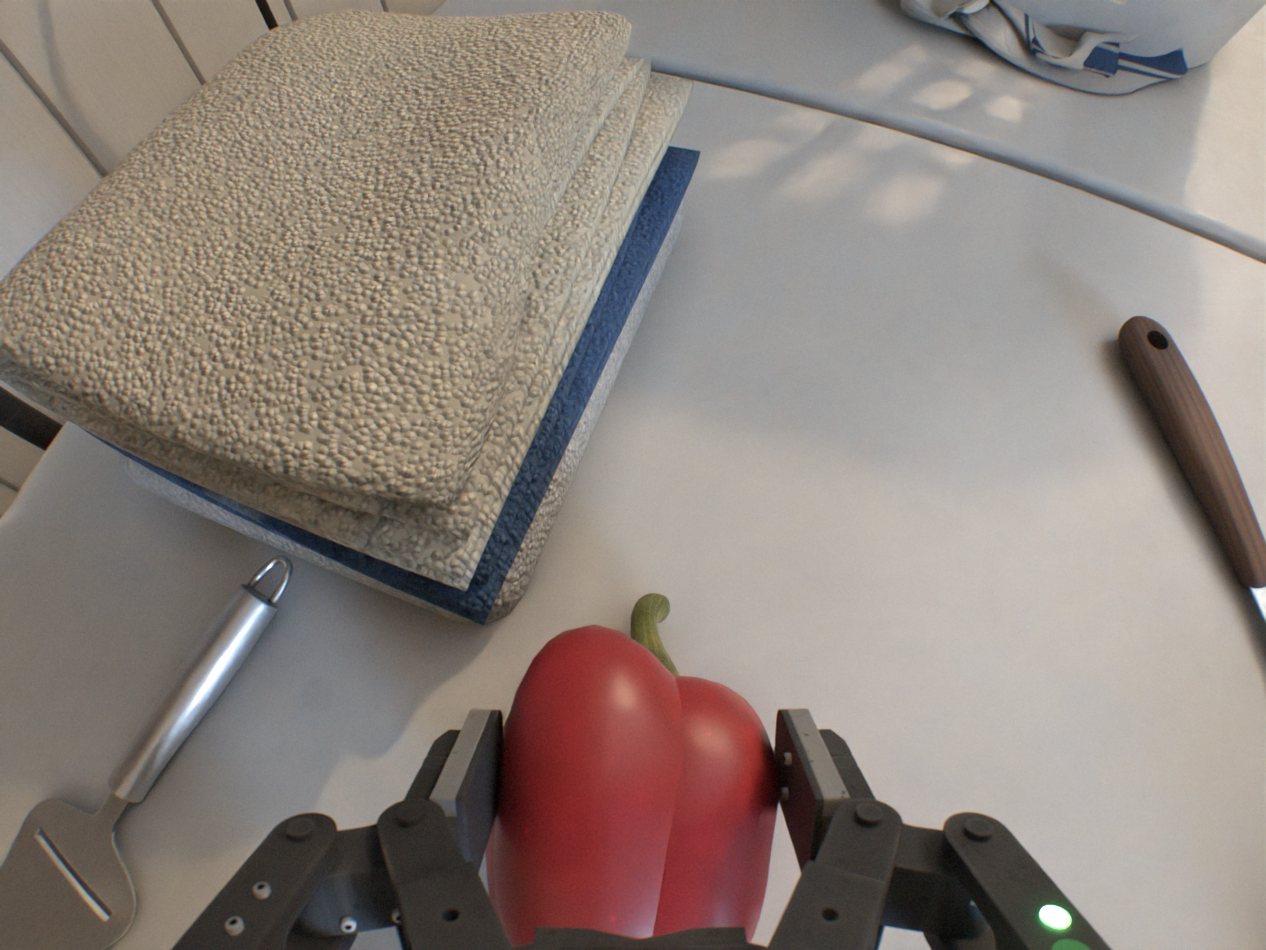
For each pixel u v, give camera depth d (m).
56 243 0.150
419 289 0.151
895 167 0.306
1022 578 0.218
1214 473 0.216
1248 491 0.226
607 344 0.215
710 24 0.366
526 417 0.165
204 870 0.187
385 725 0.207
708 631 0.216
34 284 0.143
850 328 0.265
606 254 0.188
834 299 0.272
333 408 0.139
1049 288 0.271
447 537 0.153
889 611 0.216
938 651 0.209
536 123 0.171
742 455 0.243
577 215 0.187
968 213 0.291
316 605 0.225
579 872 0.126
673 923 0.128
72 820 0.186
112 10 0.289
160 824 0.193
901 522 0.229
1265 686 0.194
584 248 0.183
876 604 0.217
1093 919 0.170
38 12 0.256
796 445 0.243
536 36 0.195
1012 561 0.220
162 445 0.155
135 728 0.207
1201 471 0.219
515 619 0.220
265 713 0.209
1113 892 0.173
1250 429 0.238
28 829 0.184
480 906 0.085
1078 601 0.213
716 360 0.261
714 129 0.322
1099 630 0.208
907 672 0.207
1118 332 0.260
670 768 0.137
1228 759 0.186
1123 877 0.174
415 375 0.144
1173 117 0.325
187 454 0.154
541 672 0.146
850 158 0.309
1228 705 0.193
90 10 0.278
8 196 0.280
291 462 0.134
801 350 0.261
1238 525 0.208
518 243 0.162
